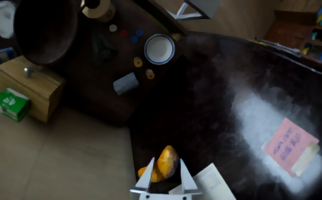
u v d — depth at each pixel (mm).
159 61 403
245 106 207
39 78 250
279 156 110
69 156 277
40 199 124
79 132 372
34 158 184
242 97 221
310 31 599
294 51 736
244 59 248
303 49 743
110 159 378
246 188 128
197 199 136
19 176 121
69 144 307
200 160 234
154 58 396
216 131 239
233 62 275
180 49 406
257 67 210
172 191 239
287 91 135
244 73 236
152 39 355
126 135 544
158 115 446
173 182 254
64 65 331
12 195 84
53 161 225
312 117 82
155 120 446
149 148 394
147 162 366
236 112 219
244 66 242
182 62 482
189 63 439
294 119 110
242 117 203
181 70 461
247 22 1150
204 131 265
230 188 150
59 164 233
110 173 331
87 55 340
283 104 137
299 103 108
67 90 383
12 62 183
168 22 392
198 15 589
